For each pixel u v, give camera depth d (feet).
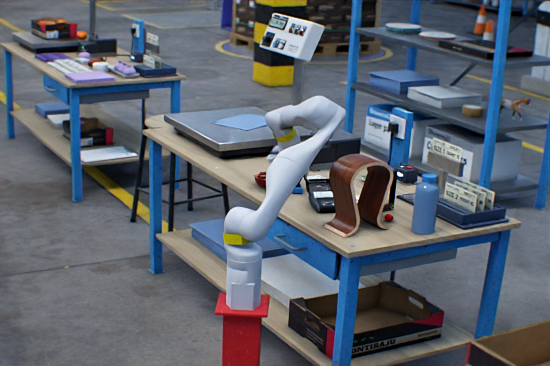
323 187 9.934
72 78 15.463
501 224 9.416
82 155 16.585
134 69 15.958
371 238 8.924
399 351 9.881
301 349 9.868
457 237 9.139
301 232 9.332
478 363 4.960
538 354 5.339
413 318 10.583
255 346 8.657
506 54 15.961
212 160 11.268
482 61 15.209
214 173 10.786
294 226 9.456
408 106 17.176
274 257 11.832
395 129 10.847
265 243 12.234
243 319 8.547
